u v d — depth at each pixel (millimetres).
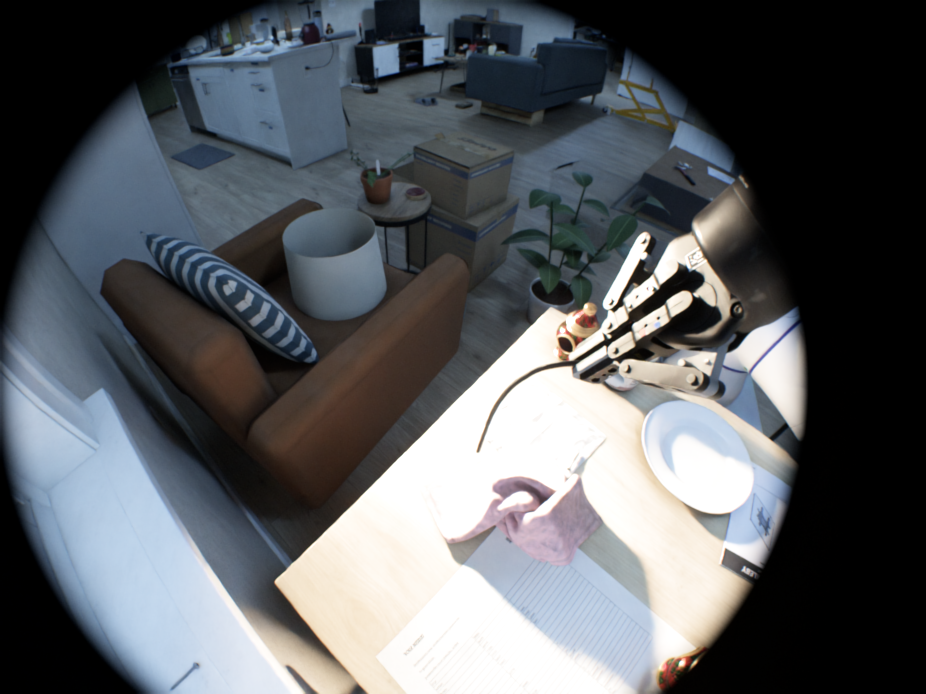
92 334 955
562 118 3760
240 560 679
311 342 1042
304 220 1192
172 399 1573
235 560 648
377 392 1008
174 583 336
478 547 490
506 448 577
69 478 404
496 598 450
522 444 580
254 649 302
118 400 732
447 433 598
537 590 453
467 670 402
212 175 3053
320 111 2813
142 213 1482
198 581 338
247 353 758
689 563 455
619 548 478
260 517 1254
